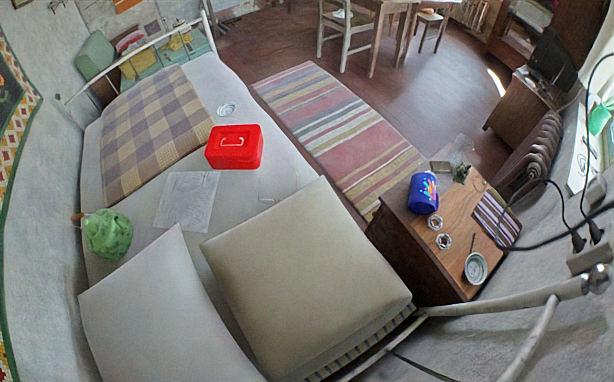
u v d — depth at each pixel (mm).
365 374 604
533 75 1066
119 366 381
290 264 555
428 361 427
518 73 1103
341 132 1615
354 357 581
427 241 612
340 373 753
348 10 1443
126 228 671
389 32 2338
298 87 1878
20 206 448
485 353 285
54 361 294
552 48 876
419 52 2174
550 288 200
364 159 1499
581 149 464
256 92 1870
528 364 166
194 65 1275
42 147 689
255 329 505
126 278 526
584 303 139
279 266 552
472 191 679
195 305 531
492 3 1968
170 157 887
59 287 525
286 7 2725
